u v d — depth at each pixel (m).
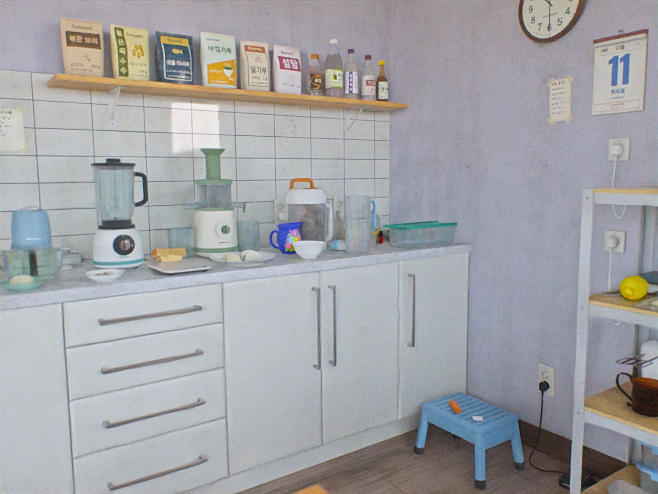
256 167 2.609
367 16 2.895
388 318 2.375
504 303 2.502
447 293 2.567
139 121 2.291
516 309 2.452
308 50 2.714
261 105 2.595
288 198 2.421
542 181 2.302
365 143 2.957
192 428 1.915
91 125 2.189
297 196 2.384
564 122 2.203
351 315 2.261
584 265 1.749
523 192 2.380
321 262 2.136
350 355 2.276
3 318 1.561
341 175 2.887
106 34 2.193
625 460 2.103
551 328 2.318
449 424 2.257
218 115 2.481
